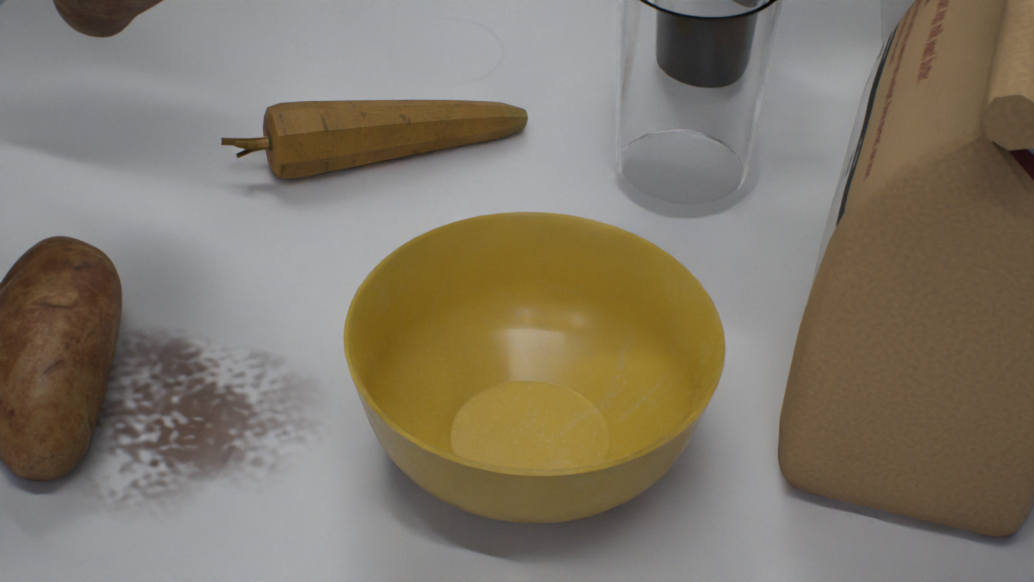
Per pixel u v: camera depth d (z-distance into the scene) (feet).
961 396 2.376
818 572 2.508
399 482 2.594
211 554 2.497
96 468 2.592
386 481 2.594
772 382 2.746
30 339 2.512
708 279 2.892
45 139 3.072
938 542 2.549
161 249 2.900
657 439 2.585
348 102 3.021
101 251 2.660
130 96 3.155
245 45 3.261
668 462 2.459
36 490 2.561
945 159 2.183
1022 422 2.374
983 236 2.240
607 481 2.387
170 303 2.819
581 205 3.000
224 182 3.011
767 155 3.100
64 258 2.602
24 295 2.554
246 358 2.746
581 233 2.678
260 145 2.982
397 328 2.643
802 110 3.185
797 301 2.865
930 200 2.228
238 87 3.180
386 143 3.007
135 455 2.605
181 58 3.231
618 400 2.664
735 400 2.720
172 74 3.199
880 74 2.514
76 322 2.538
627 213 2.990
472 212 2.980
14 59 3.217
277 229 2.939
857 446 2.478
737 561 2.517
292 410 2.679
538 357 2.715
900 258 2.292
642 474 2.421
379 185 3.018
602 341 2.708
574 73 3.234
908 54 2.431
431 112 3.032
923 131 2.235
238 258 2.891
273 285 2.853
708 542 2.538
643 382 2.661
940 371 2.365
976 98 2.213
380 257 2.903
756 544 2.538
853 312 2.353
